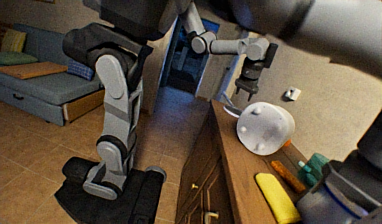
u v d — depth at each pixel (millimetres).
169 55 3303
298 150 584
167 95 3222
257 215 228
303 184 354
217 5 156
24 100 1089
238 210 233
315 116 562
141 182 901
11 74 1000
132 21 302
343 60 107
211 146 613
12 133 926
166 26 382
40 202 640
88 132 1338
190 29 565
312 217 211
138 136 1586
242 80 594
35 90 1026
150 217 692
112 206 687
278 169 374
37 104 1100
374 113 329
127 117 459
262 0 97
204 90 3733
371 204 129
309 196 241
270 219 225
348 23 79
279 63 970
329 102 506
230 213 275
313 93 604
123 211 685
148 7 286
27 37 1476
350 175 158
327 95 523
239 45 516
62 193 629
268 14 104
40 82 1110
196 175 687
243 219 214
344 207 171
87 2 291
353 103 404
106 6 283
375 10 69
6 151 779
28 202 606
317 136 523
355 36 82
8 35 1318
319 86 576
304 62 711
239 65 1727
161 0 289
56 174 832
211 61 3393
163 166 1308
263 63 493
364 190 140
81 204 626
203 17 2943
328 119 492
